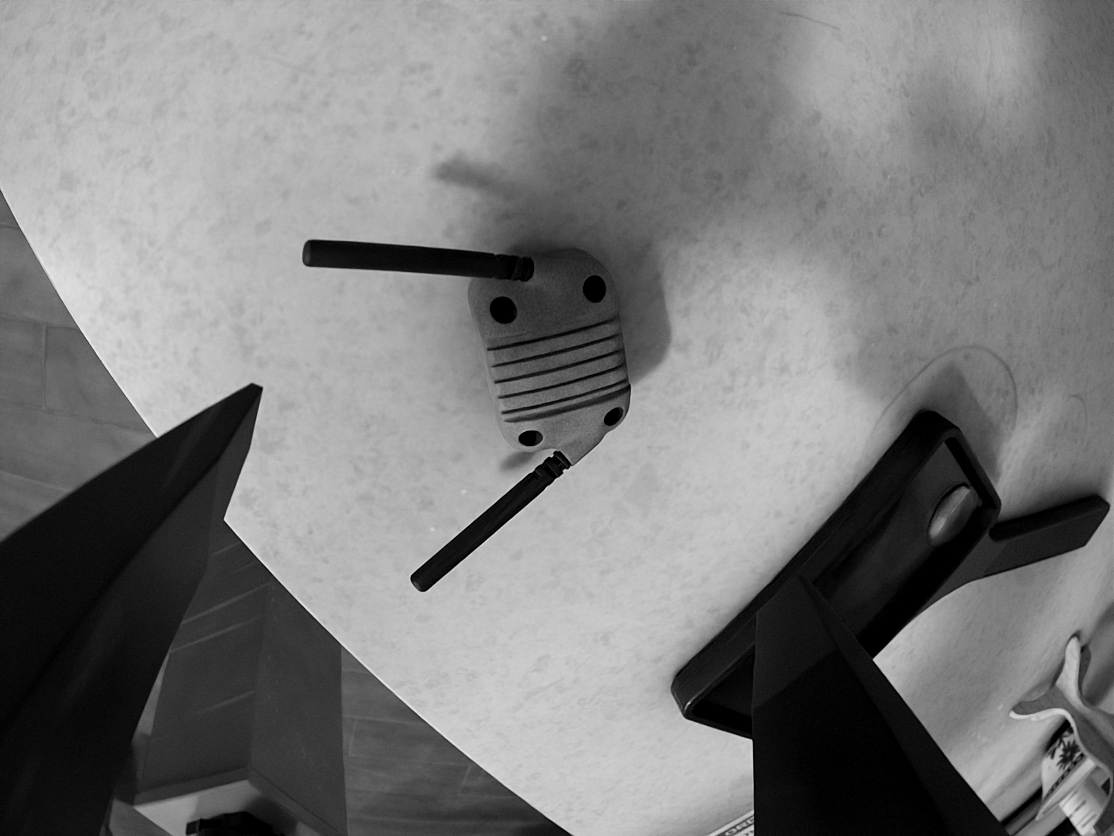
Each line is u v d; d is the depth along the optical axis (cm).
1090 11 10.9
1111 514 22.5
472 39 9.5
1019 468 18.0
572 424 11.2
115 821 133.2
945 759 6.3
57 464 88.2
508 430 11.2
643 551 15.2
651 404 13.5
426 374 12.1
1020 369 16.0
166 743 32.8
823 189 12.1
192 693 36.2
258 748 31.5
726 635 16.8
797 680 8.1
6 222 68.8
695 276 12.4
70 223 8.9
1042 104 12.1
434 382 12.2
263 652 38.1
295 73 9.0
